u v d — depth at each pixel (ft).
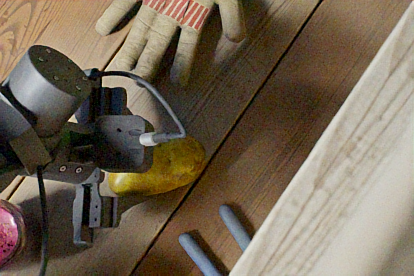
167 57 2.857
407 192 0.234
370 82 1.253
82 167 2.358
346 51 2.862
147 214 2.751
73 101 2.092
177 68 2.771
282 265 1.199
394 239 0.230
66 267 2.717
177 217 2.749
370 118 1.242
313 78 2.843
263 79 2.843
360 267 0.230
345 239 0.276
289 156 2.790
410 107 1.245
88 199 2.455
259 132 2.806
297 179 1.224
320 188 1.221
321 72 2.848
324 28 2.878
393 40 1.266
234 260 2.722
